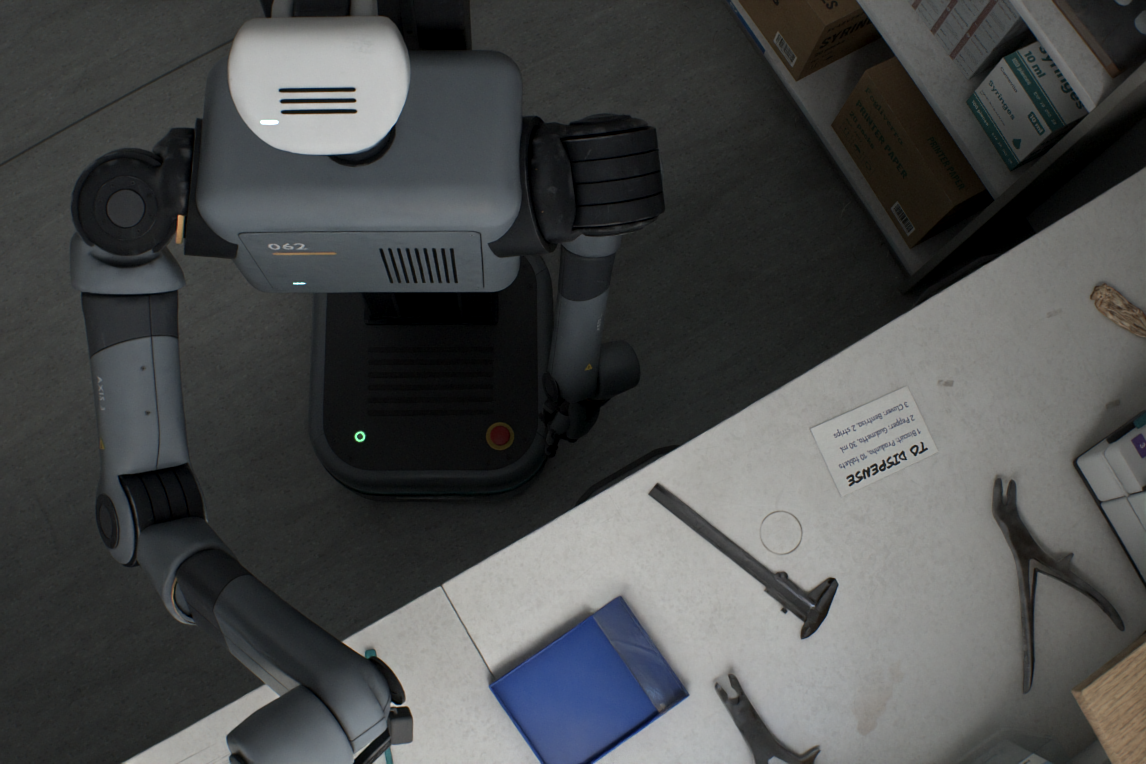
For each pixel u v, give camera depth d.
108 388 0.983
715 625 1.222
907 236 2.209
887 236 2.240
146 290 0.971
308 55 0.738
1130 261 1.363
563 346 1.502
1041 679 1.238
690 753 1.190
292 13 0.757
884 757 1.205
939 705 1.222
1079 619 1.257
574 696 1.185
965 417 1.299
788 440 1.275
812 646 1.226
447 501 2.100
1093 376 1.325
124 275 0.958
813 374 1.294
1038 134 1.697
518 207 0.980
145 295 0.982
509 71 0.988
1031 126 1.704
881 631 1.236
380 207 0.951
